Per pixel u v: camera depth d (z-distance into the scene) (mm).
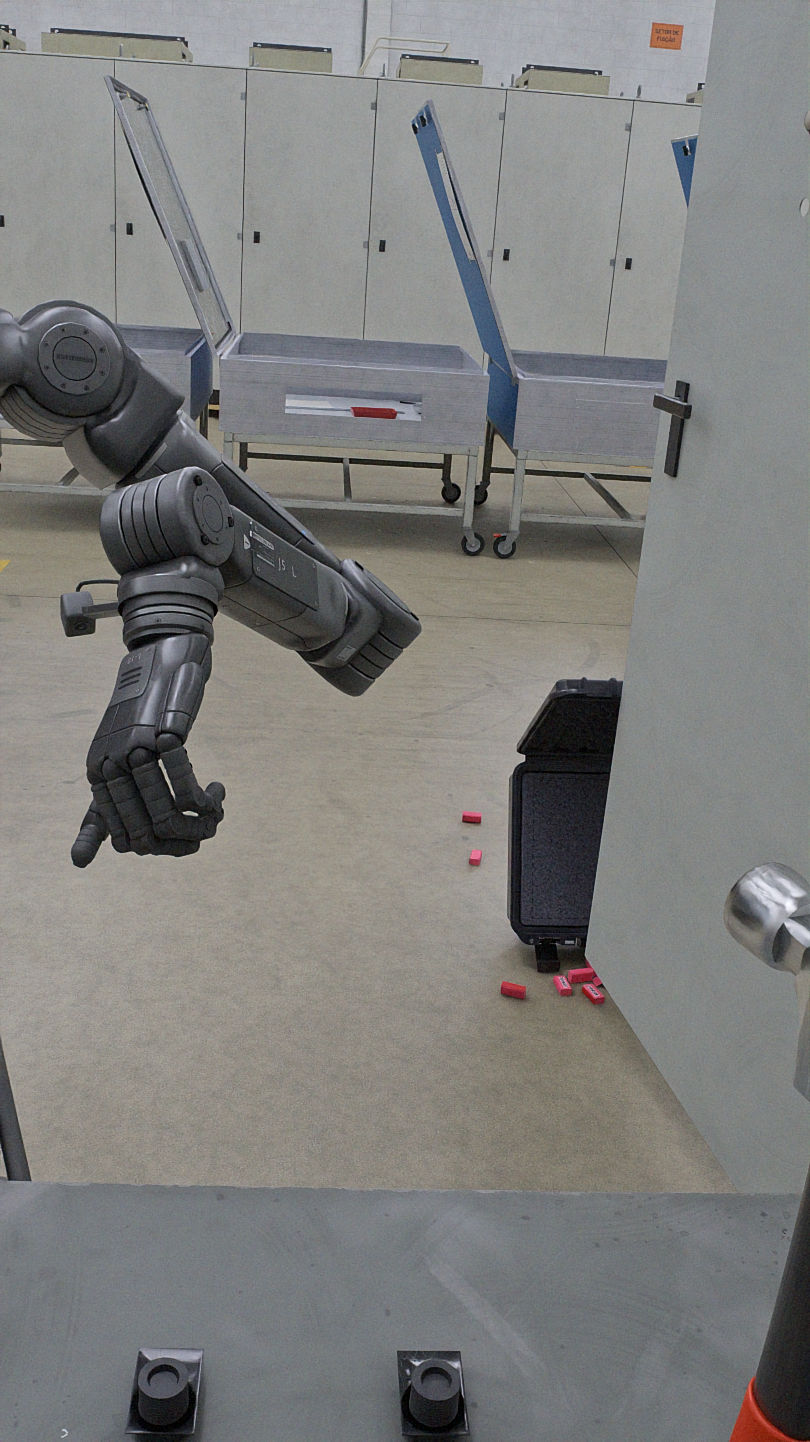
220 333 5618
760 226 1667
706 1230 691
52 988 2309
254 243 8029
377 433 5261
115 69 7614
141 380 1014
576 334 8343
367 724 3601
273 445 7643
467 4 16262
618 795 2174
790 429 1609
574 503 6652
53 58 7573
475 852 2888
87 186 7851
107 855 2788
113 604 877
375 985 2391
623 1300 641
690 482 1885
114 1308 615
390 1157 1956
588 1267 661
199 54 16317
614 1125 2061
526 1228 684
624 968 2163
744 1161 1765
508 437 5424
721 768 1811
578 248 8142
